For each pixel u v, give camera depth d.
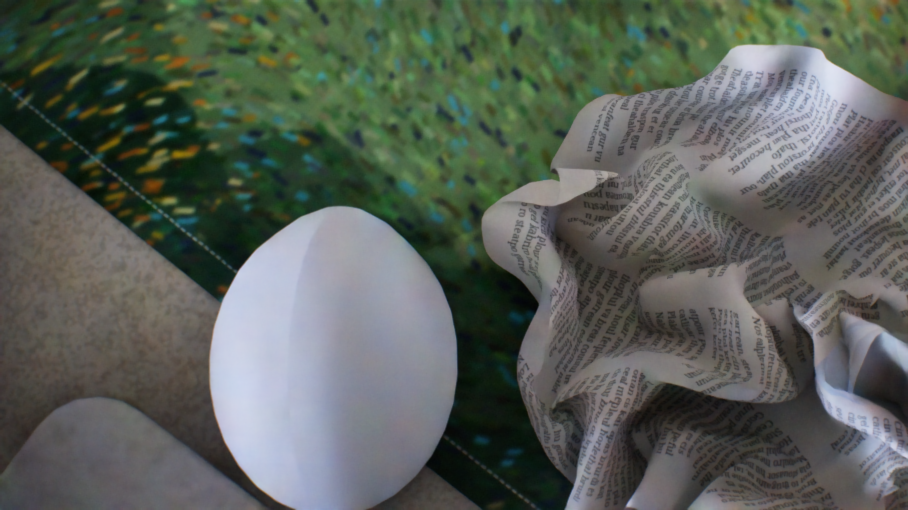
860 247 0.625
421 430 0.579
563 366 0.619
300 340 0.566
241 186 0.640
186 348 0.631
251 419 0.571
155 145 0.643
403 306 0.576
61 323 0.633
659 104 0.629
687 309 0.614
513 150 0.643
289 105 0.646
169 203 0.639
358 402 0.566
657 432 0.612
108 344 0.631
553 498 0.620
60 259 0.637
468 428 0.625
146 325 0.632
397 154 0.642
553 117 0.645
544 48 0.649
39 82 0.648
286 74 0.648
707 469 0.615
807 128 0.617
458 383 0.628
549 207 0.620
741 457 0.617
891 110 0.615
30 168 0.643
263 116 0.645
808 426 0.622
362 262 0.578
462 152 0.642
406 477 0.585
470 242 0.637
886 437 0.588
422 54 0.649
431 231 0.637
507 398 0.627
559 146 0.643
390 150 0.643
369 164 0.642
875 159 0.625
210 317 0.633
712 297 0.608
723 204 0.621
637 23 0.651
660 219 0.609
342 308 0.569
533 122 0.644
